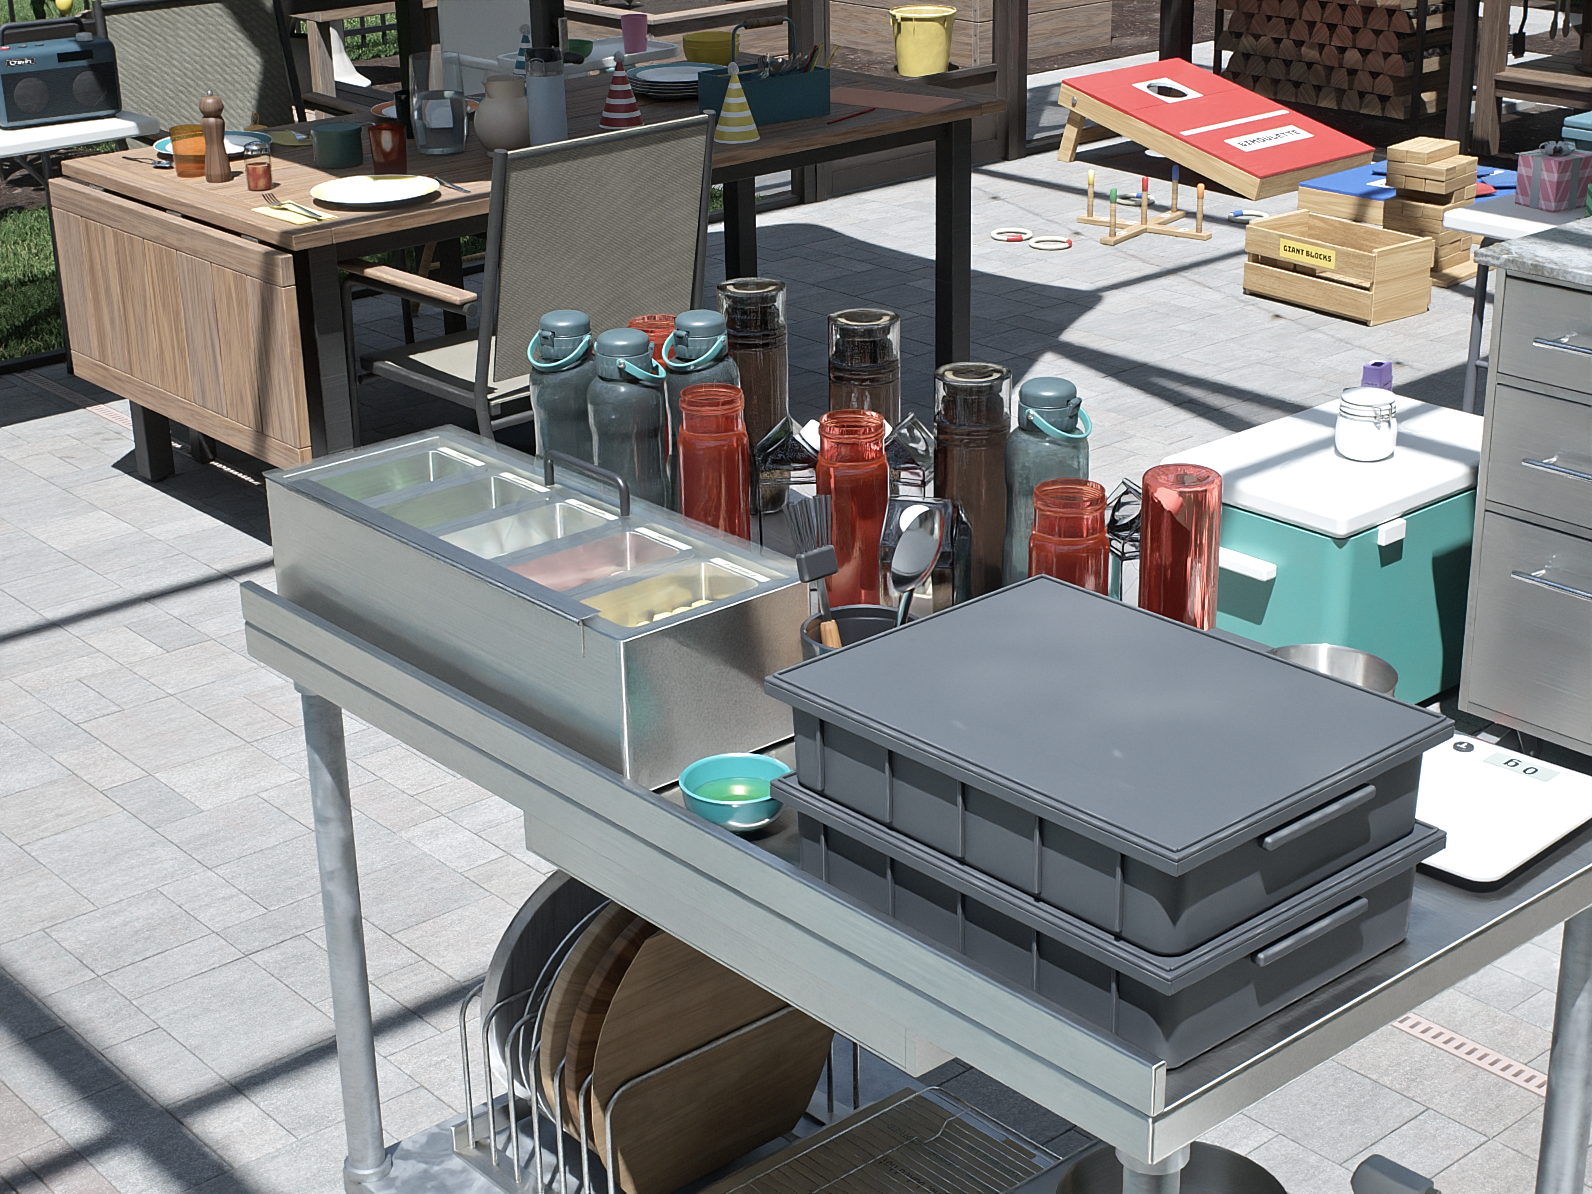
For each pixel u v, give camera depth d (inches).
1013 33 340.23
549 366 100.74
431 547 87.84
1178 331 264.62
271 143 220.69
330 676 93.77
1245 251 296.40
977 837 69.69
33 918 149.88
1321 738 69.76
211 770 168.63
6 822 161.96
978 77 339.93
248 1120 129.33
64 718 177.10
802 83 225.29
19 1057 135.43
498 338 185.99
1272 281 273.94
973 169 342.03
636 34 257.40
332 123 212.24
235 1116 129.70
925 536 77.87
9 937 147.78
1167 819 65.33
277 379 192.52
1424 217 281.46
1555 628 153.52
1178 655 75.42
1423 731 70.06
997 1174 103.79
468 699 86.76
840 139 221.36
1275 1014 69.45
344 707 93.57
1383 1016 71.19
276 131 222.66
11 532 213.58
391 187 201.69
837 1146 105.90
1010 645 76.40
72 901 151.78
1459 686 177.52
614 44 264.23
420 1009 139.27
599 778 81.08
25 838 159.78
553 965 104.60
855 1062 108.46
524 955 105.76
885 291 282.37
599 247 188.88
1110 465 224.23
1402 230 283.81
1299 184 314.58
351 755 170.43
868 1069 114.66
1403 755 69.36
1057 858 67.37
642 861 80.41
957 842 70.08
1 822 161.98
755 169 219.70
